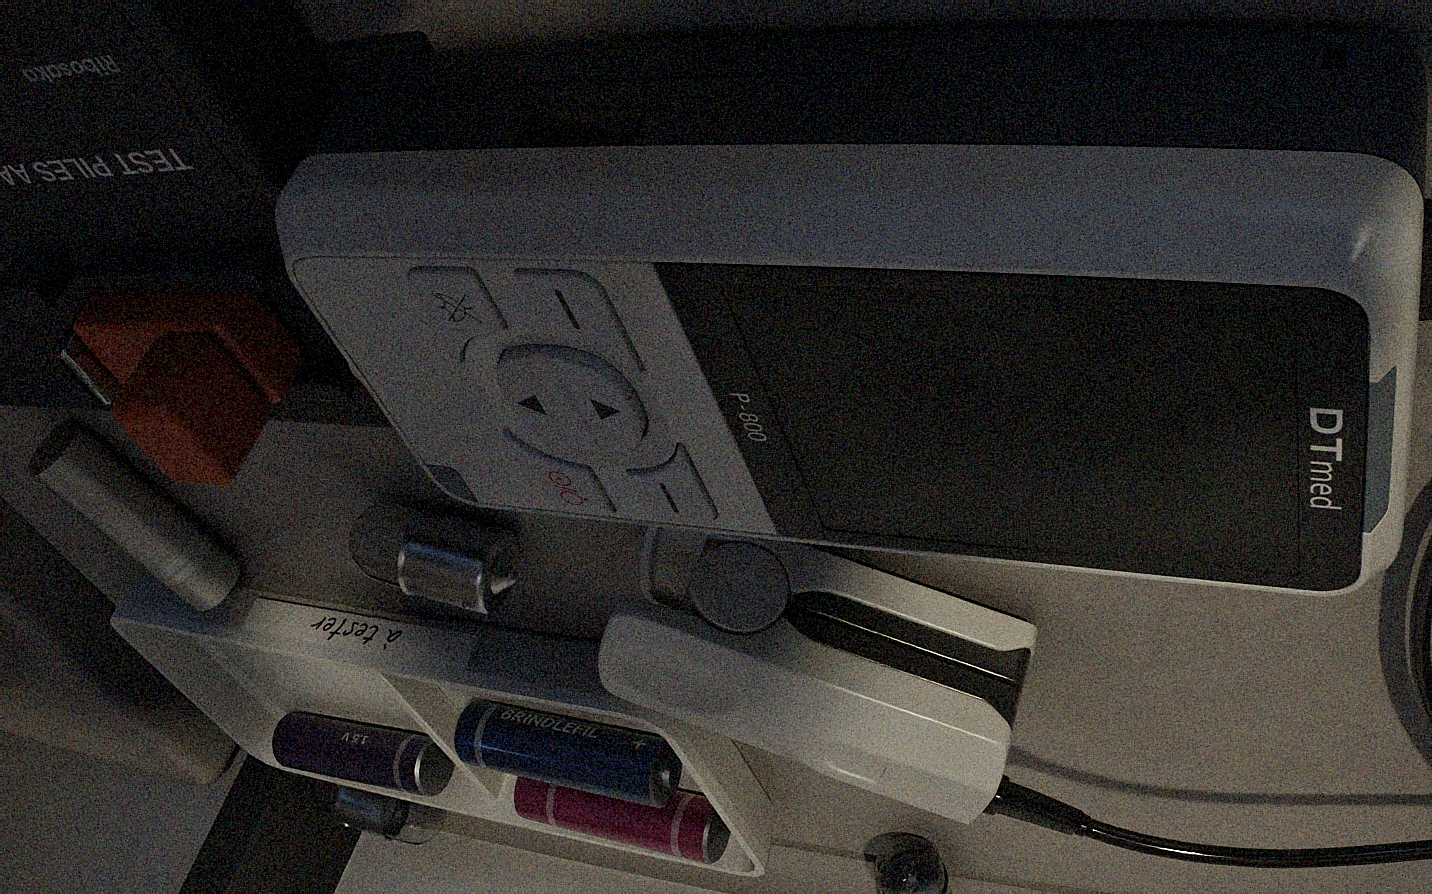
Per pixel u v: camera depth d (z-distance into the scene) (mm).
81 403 248
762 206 142
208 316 194
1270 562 154
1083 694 255
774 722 237
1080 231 129
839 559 237
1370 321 122
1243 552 154
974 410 150
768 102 150
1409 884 273
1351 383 128
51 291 210
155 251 200
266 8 177
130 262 200
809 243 140
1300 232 121
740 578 234
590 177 151
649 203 147
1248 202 123
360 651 315
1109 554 162
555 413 174
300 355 205
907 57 148
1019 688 231
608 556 272
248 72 175
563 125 158
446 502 276
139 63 168
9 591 436
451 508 278
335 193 164
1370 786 248
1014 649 233
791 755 244
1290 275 121
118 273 200
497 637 308
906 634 232
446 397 181
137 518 307
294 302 199
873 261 137
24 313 229
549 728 325
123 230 199
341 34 184
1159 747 261
